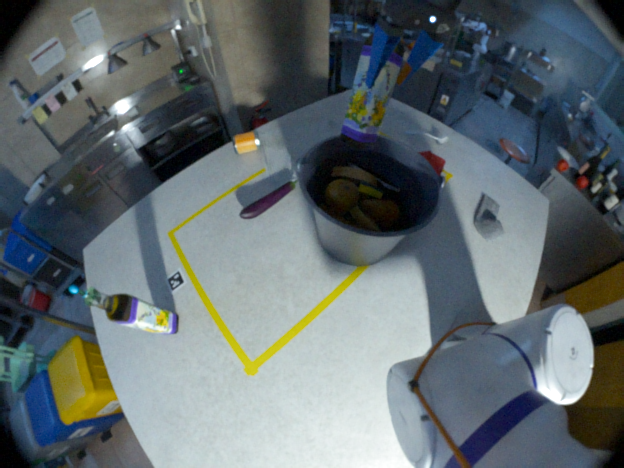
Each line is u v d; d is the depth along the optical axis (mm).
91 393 526
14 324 860
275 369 434
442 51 1897
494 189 717
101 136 1024
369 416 377
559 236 946
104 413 650
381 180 578
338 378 423
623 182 743
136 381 390
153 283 535
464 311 475
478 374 180
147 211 677
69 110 941
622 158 776
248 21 903
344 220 488
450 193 697
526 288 502
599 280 702
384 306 505
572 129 1261
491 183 735
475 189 712
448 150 834
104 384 635
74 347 608
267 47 1116
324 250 587
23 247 766
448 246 587
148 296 514
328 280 543
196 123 1693
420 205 454
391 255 576
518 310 471
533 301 1254
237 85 1192
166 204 690
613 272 597
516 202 685
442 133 908
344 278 545
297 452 337
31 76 501
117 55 984
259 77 1254
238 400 394
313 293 526
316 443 349
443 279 535
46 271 1000
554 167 805
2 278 861
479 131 2503
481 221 618
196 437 339
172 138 1557
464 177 745
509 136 2540
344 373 428
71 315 1202
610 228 593
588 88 1595
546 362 167
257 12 887
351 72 2459
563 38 1501
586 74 1550
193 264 567
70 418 430
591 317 736
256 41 1038
